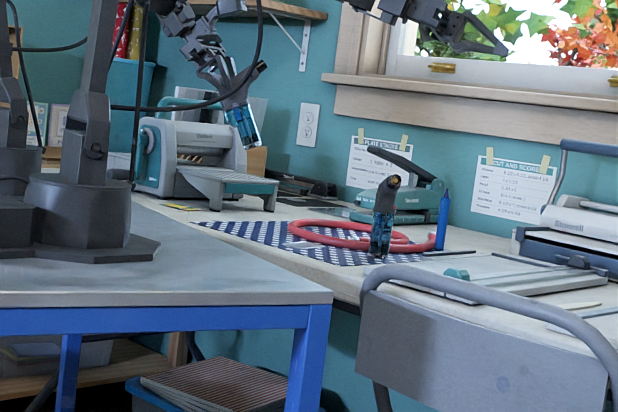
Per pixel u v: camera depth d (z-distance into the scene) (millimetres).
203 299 979
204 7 2526
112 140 2839
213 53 1617
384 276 1234
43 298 892
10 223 1028
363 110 2341
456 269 1271
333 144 2433
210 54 1609
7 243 1030
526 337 1158
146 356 2862
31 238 1056
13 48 1491
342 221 1841
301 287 1060
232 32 2722
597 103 1868
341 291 1378
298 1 2531
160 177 1947
